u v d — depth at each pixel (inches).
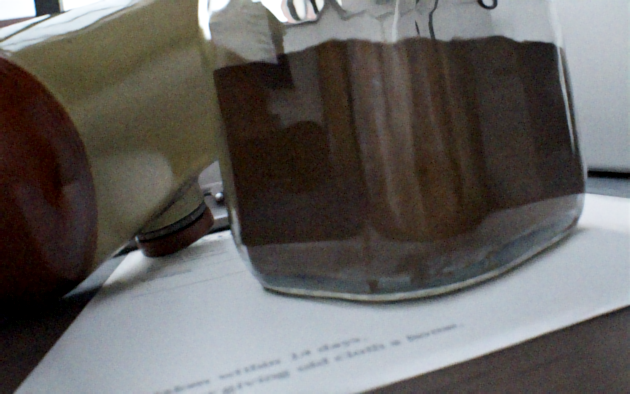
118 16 11.29
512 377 4.67
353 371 5.25
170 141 11.39
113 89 9.93
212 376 5.66
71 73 9.34
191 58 12.17
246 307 7.82
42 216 8.30
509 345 5.25
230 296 8.55
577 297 6.06
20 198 8.08
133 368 6.23
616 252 7.43
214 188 22.66
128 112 10.12
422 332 5.92
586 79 20.01
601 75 19.20
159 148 11.04
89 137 9.19
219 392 5.26
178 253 12.89
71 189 8.71
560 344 5.12
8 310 9.08
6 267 8.31
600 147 19.89
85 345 7.32
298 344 6.12
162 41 11.60
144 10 11.94
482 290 6.89
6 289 8.55
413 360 5.28
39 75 8.85
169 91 11.29
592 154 20.39
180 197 12.77
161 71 11.19
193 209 13.01
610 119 19.13
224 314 7.68
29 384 6.18
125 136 10.01
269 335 6.54
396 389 4.82
